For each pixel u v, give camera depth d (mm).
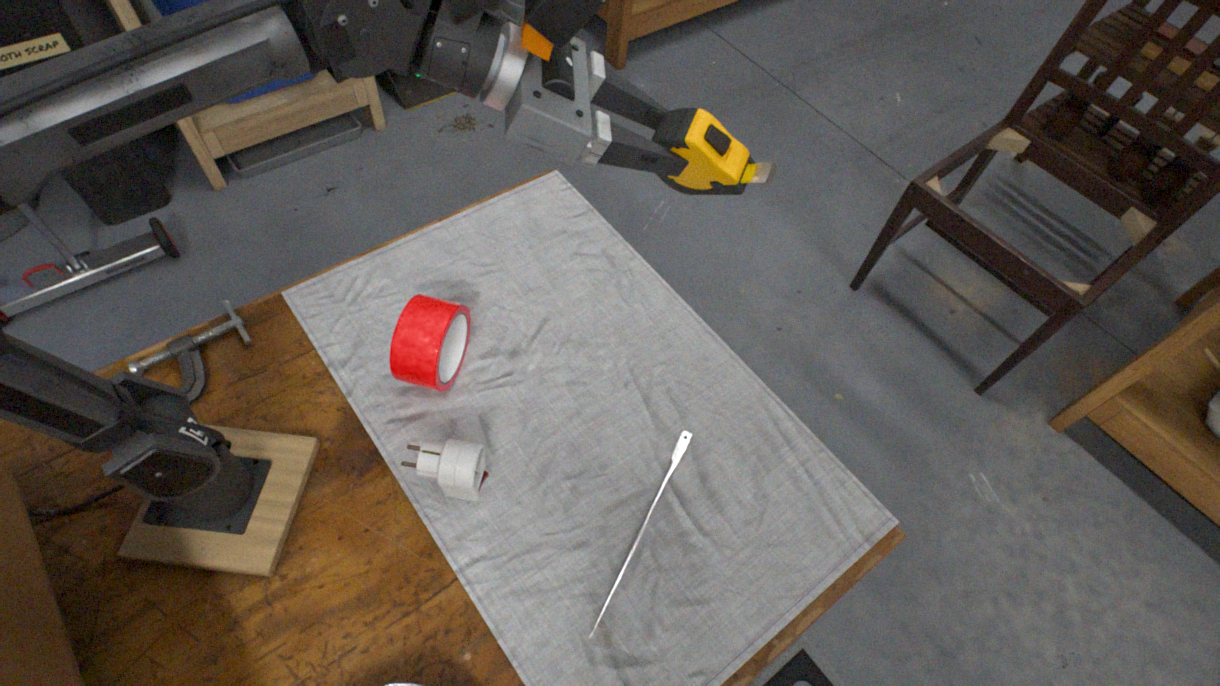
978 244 1653
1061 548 1664
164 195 1991
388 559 679
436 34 442
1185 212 1774
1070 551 1662
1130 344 2046
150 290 1850
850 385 1876
